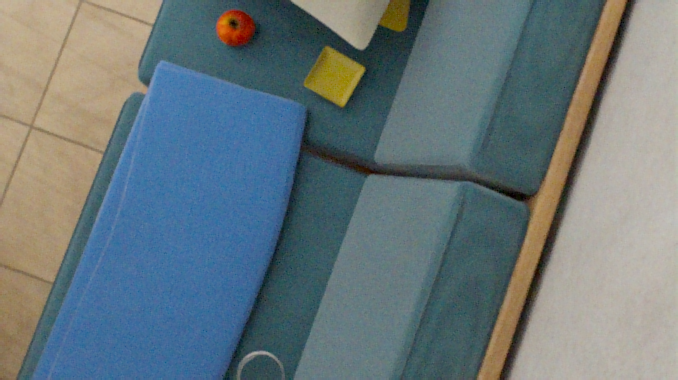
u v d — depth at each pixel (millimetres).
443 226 977
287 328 1337
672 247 657
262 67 1375
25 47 1794
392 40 1379
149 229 1318
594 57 1011
